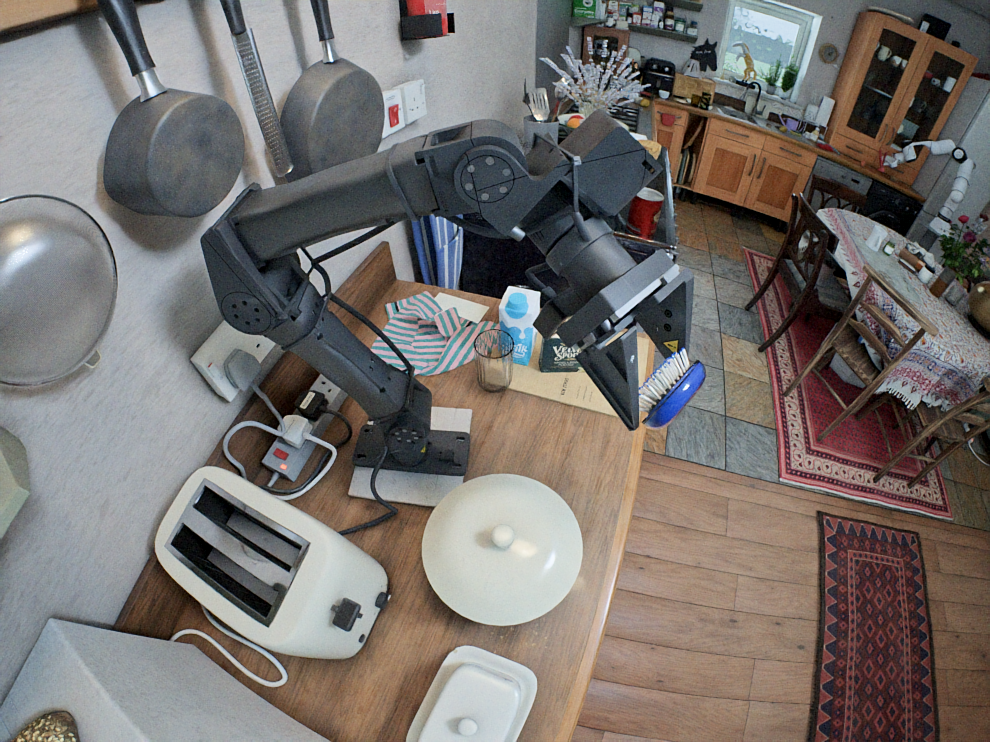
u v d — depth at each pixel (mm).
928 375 1066
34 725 120
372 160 263
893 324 1078
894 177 1983
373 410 478
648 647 1117
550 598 393
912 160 1723
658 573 1289
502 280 1282
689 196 3219
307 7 387
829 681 895
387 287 887
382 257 829
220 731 232
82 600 281
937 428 1048
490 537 418
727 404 1756
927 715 682
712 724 900
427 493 579
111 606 323
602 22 2004
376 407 474
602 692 1031
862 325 1242
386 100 616
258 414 577
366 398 462
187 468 461
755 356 1952
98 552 311
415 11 553
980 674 697
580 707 388
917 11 1242
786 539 1305
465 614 389
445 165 249
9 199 150
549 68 1688
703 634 1120
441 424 656
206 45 287
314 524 369
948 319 1112
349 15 467
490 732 323
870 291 1198
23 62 131
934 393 1122
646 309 287
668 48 2476
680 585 1250
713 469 1544
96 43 178
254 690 381
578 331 302
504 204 266
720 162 2663
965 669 736
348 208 270
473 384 718
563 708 387
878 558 1160
